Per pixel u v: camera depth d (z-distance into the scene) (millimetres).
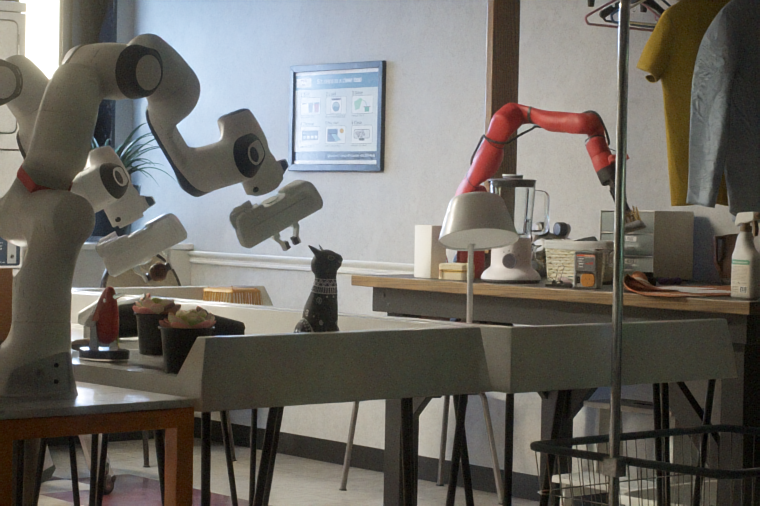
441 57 8454
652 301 6080
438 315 6925
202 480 3870
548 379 4373
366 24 8841
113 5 10228
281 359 3943
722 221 7262
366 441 8841
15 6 8587
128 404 3690
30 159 3766
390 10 8714
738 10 6323
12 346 3719
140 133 10257
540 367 4360
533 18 8023
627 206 6524
